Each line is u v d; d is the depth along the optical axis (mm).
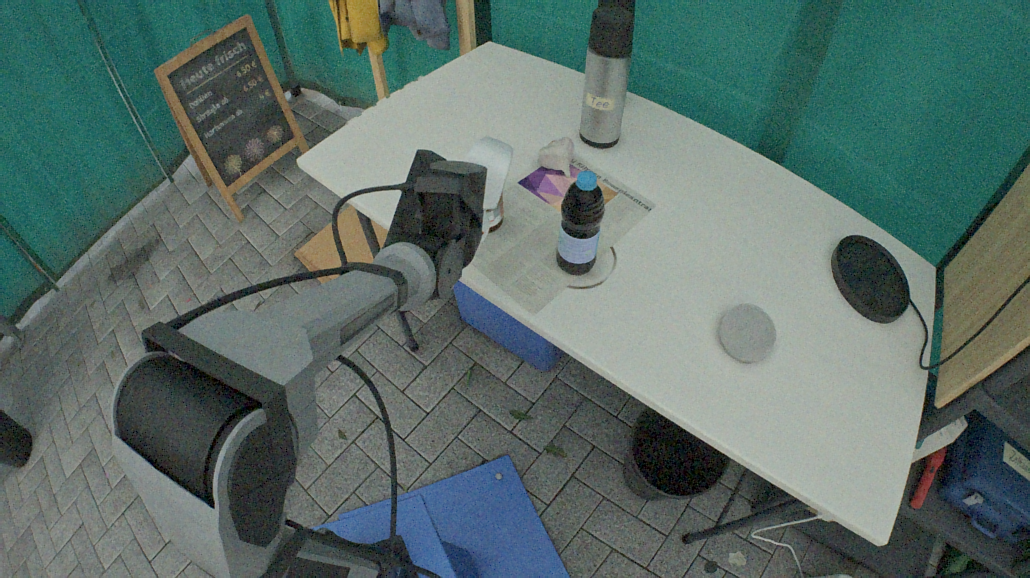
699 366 584
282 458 176
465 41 1206
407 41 1585
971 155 607
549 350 1280
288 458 181
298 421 191
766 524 1072
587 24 1125
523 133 875
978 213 653
